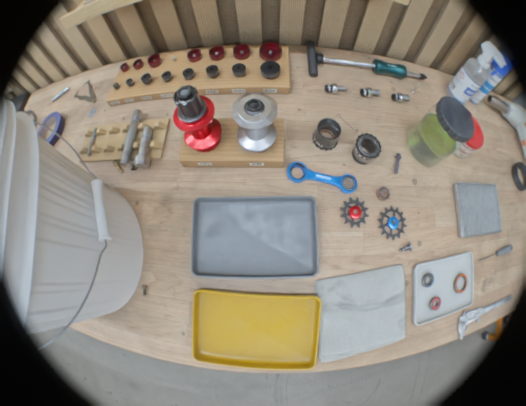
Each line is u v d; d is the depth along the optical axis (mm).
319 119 465
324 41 514
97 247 257
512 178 422
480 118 476
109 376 1014
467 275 361
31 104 536
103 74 534
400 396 951
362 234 400
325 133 456
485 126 468
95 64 534
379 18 413
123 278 325
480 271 363
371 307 356
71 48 460
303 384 1038
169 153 451
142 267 389
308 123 463
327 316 348
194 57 474
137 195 428
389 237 397
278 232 402
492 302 336
